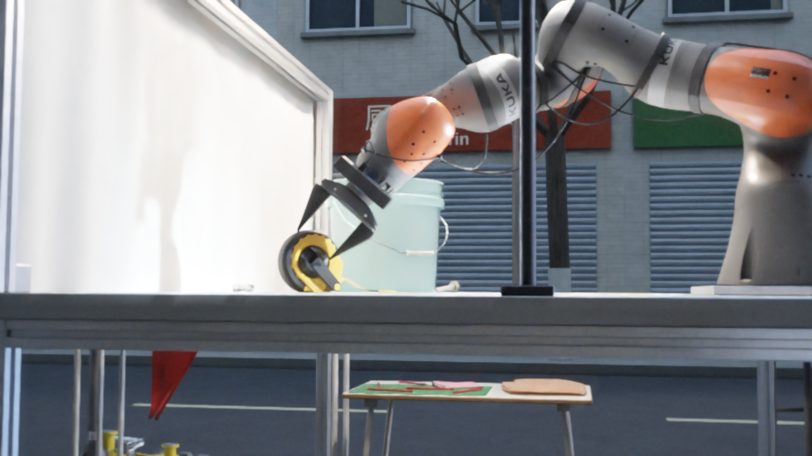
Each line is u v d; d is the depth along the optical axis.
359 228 1.843
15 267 1.217
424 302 1.093
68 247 1.445
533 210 1.114
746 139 1.884
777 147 1.842
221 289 2.111
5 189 1.196
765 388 2.625
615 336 1.066
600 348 1.068
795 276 1.705
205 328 1.143
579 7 1.893
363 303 1.104
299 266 1.826
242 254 2.260
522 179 1.117
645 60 1.867
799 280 1.701
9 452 1.196
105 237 1.578
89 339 1.165
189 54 1.929
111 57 1.606
